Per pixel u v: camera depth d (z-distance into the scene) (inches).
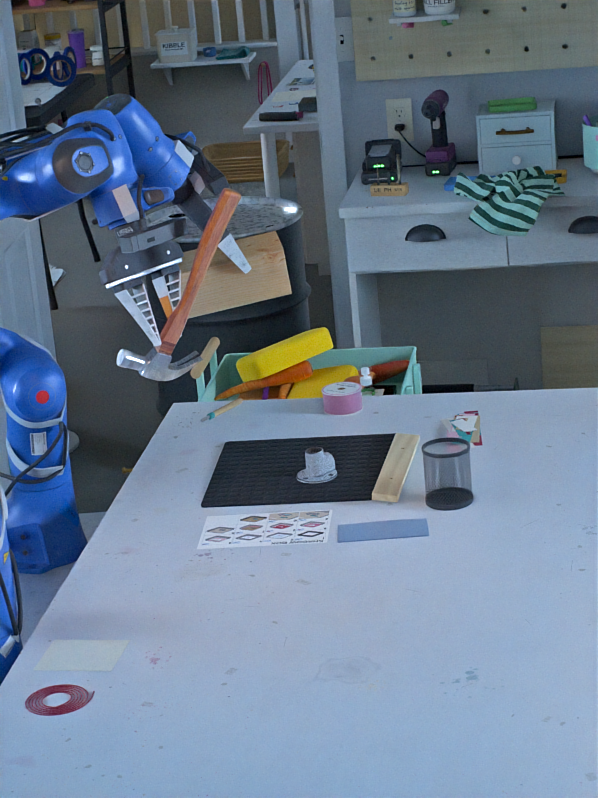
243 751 106.54
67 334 295.50
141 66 389.25
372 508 136.46
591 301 219.13
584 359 220.45
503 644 115.53
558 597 120.72
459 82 214.75
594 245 200.73
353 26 213.12
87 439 251.87
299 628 119.95
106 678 116.06
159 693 113.69
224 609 123.42
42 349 144.46
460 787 101.06
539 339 221.36
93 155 127.93
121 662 117.83
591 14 208.99
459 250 202.99
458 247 202.90
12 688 115.95
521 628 117.25
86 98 392.92
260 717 109.92
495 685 110.93
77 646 120.32
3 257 212.02
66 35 433.27
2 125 214.26
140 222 129.18
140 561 131.56
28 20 391.46
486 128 208.50
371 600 122.72
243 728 108.92
